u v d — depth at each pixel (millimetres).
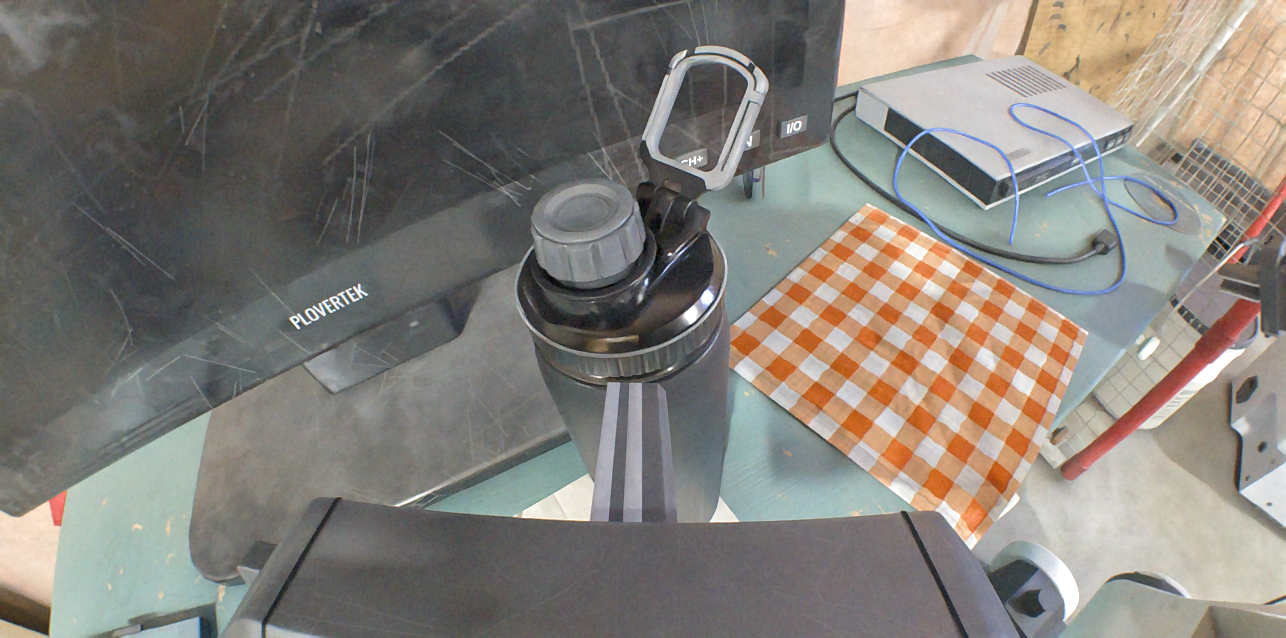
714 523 63
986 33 714
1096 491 943
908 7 600
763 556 58
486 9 214
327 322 291
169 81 160
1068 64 868
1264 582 654
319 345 299
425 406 355
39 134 134
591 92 271
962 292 389
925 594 51
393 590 52
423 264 299
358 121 222
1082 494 948
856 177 501
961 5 634
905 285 401
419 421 347
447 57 222
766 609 51
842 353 366
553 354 153
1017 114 484
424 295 315
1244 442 863
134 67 146
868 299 396
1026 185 434
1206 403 996
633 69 272
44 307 178
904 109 498
